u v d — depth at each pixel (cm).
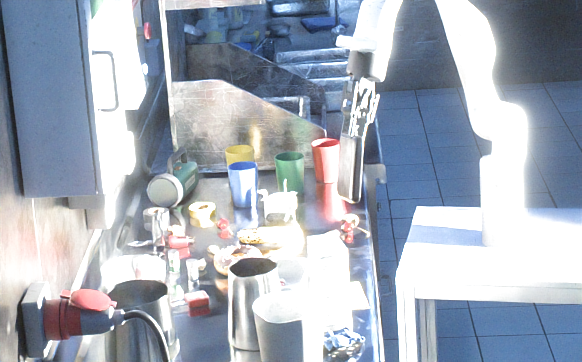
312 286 267.0
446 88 734.3
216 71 396.4
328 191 338.0
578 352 436.7
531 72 727.0
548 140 637.2
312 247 262.9
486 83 308.0
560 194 570.0
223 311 276.9
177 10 381.1
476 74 303.4
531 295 296.7
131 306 251.2
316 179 345.8
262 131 358.1
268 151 359.4
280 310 248.2
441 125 673.7
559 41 715.8
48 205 255.2
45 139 231.7
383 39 264.4
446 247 316.8
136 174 350.3
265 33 462.8
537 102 695.2
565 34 714.5
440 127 670.8
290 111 393.8
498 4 714.3
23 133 231.9
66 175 233.1
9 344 220.4
